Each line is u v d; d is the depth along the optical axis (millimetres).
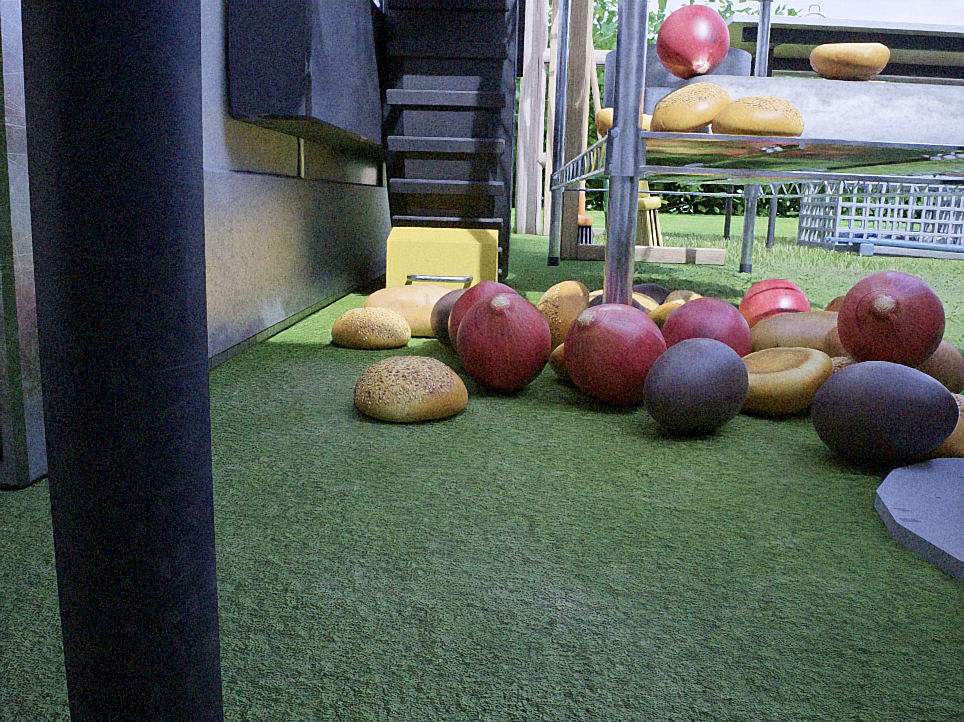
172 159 113
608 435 519
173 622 123
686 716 233
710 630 282
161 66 110
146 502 118
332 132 786
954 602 305
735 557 342
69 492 118
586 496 410
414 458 461
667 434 525
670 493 417
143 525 119
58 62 106
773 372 565
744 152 834
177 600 123
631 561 336
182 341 119
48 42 106
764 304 827
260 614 284
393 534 356
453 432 515
